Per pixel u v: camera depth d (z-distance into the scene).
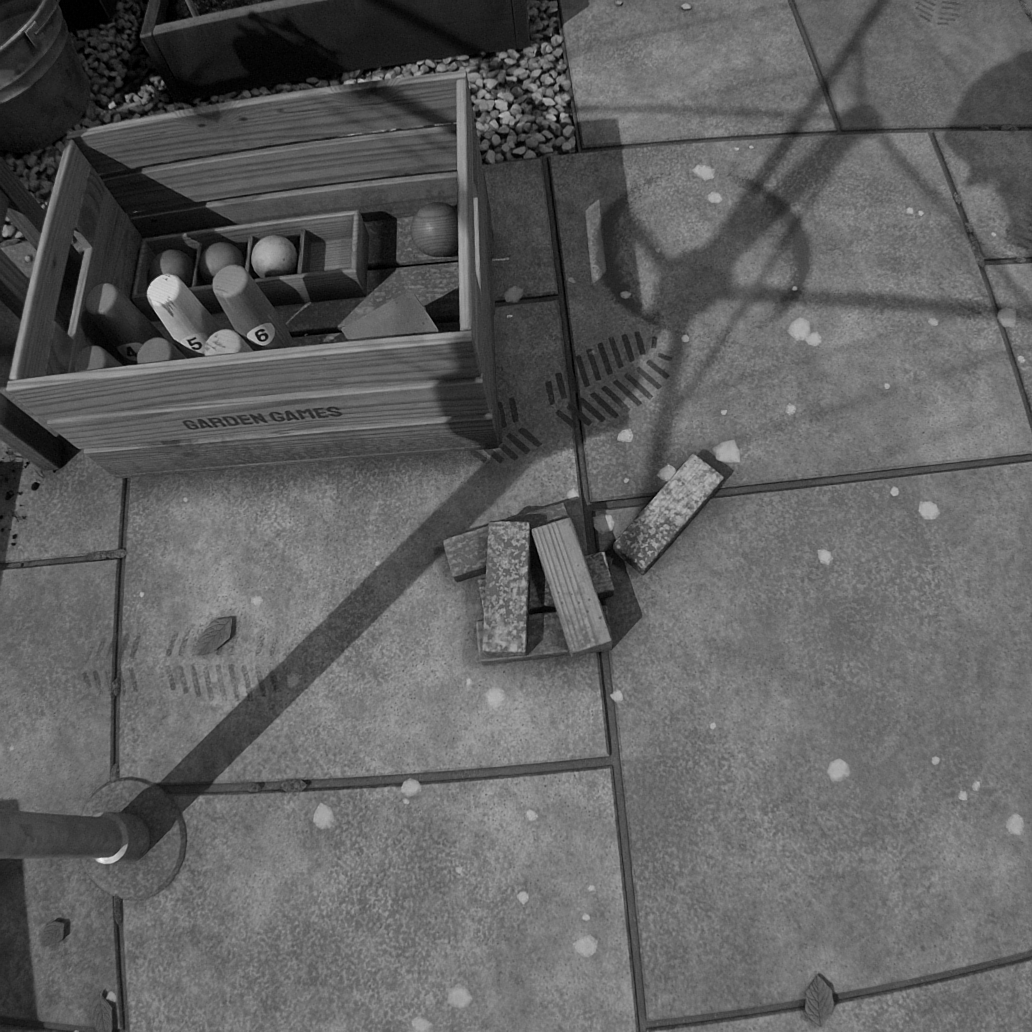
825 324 1.171
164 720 1.039
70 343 0.997
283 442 1.045
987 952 0.880
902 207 1.233
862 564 1.054
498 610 1.003
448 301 1.165
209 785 1.015
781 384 1.144
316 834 0.984
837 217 1.232
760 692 1.010
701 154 1.284
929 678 0.999
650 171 1.277
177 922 0.952
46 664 1.073
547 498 1.110
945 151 1.266
